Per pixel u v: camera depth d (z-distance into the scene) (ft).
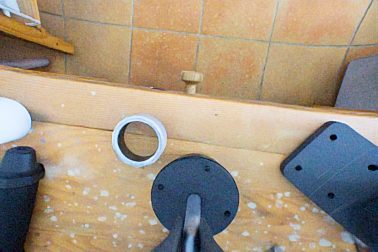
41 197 0.799
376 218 0.637
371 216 0.647
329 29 3.164
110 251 0.820
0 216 0.692
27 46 3.538
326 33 3.175
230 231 0.767
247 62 3.320
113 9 3.329
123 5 3.307
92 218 0.800
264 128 0.690
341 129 0.638
